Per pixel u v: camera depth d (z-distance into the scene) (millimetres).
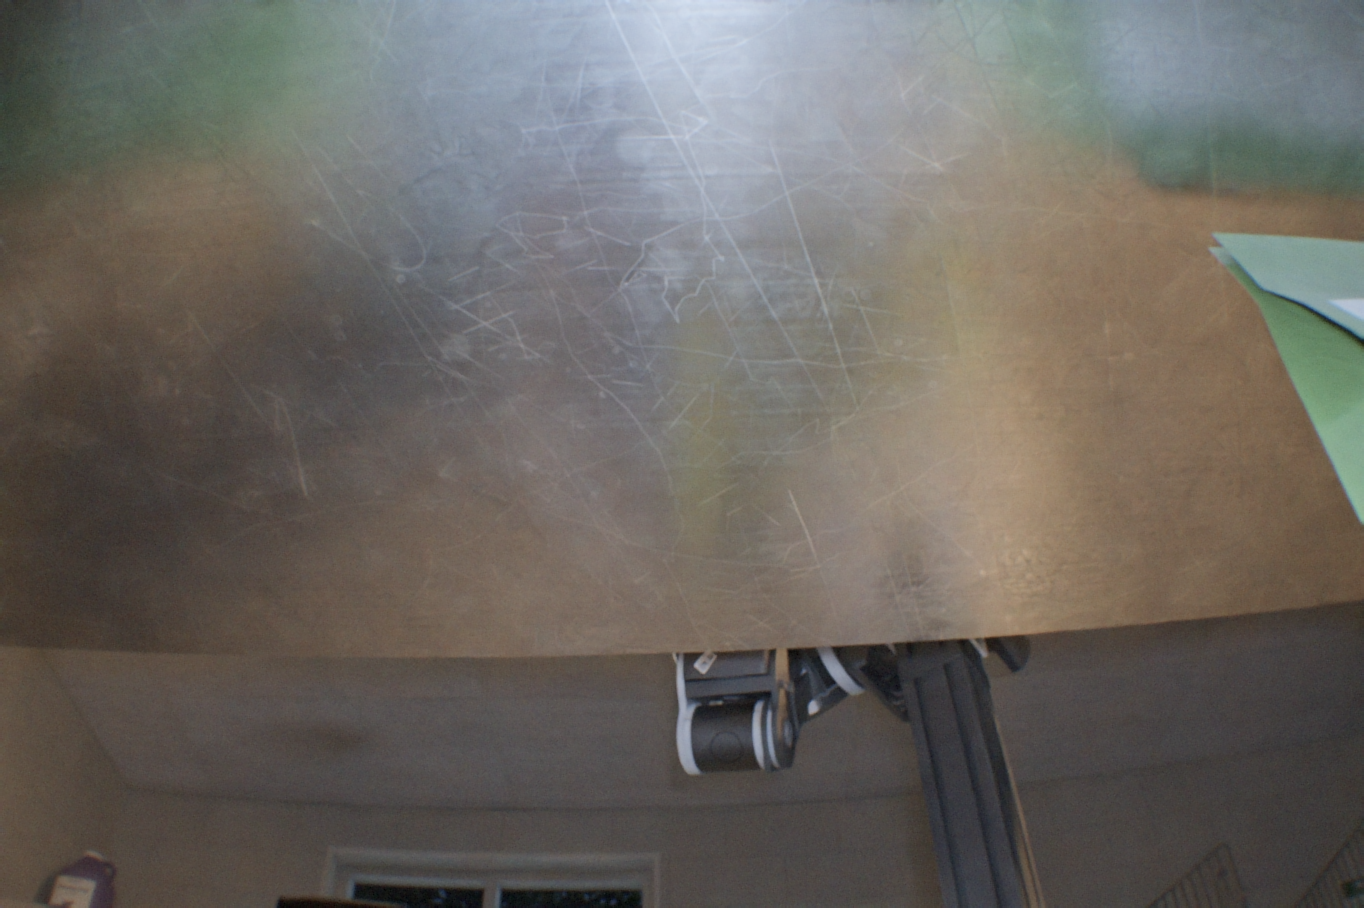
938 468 511
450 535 532
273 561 542
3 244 414
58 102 374
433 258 435
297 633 577
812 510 526
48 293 433
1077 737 3589
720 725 822
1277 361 472
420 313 451
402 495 515
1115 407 489
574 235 430
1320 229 425
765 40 379
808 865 3543
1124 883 3360
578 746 3517
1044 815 3636
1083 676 3370
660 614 570
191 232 420
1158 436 501
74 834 3293
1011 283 447
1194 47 374
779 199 422
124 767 3671
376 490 513
